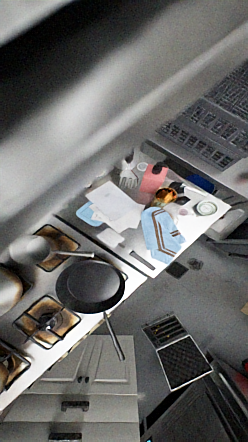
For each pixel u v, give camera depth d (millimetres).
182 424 997
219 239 1265
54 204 77
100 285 507
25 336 510
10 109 60
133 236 554
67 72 62
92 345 1201
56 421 702
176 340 1344
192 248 1450
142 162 591
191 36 66
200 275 1420
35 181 56
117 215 560
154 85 62
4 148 58
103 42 64
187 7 68
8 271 500
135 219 561
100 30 65
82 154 61
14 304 478
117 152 79
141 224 560
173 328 1340
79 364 1023
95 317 537
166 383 1299
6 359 478
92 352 1129
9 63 62
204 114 439
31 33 64
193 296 1395
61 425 688
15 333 525
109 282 509
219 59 75
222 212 572
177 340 1287
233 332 1362
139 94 62
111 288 507
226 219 1285
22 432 659
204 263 1434
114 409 758
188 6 68
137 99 61
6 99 60
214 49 66
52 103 60
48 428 676
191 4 68
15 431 662
